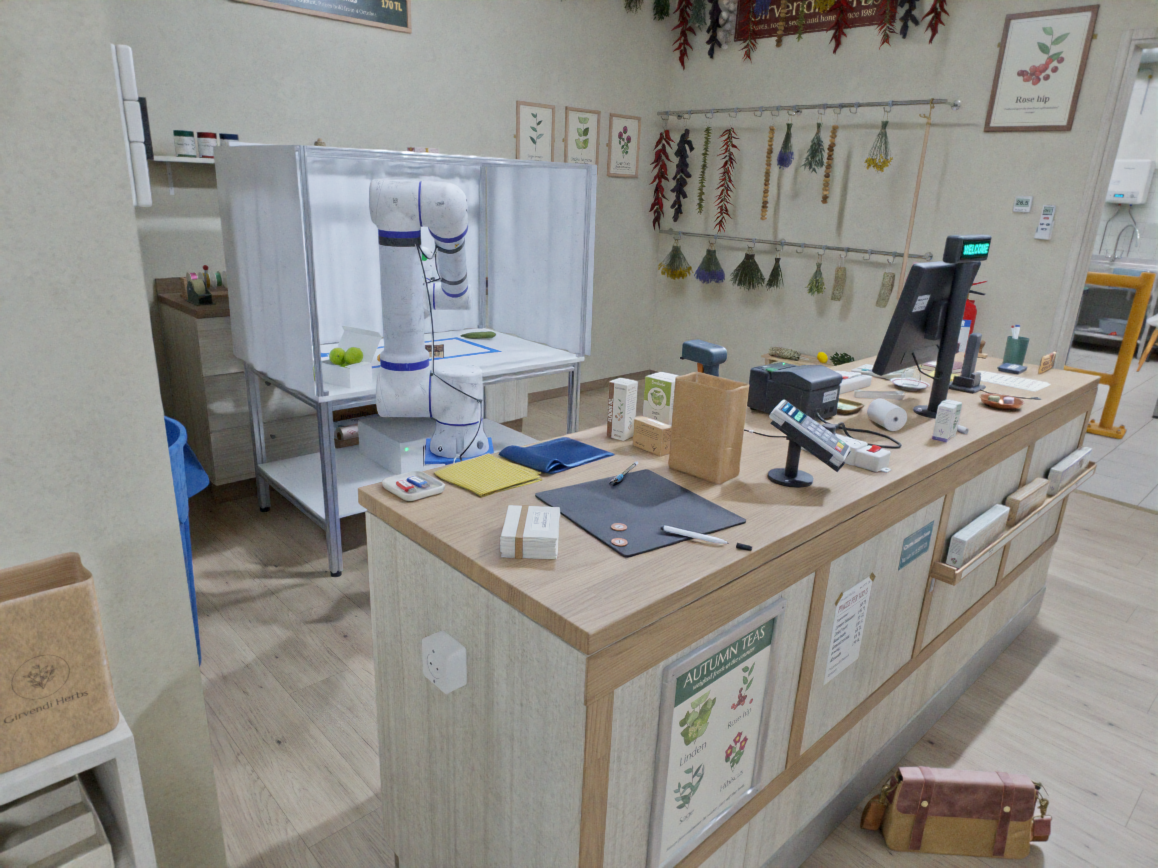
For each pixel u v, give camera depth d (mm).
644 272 5732
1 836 833
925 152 4054
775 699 1423
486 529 1244
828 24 4497
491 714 1188
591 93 4939
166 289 3498
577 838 1079
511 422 4563
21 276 968
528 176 3507
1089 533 3563
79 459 1067
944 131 4151
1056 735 2200
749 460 1615
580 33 4755
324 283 3384
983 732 2199
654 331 5963
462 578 1173
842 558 1468
